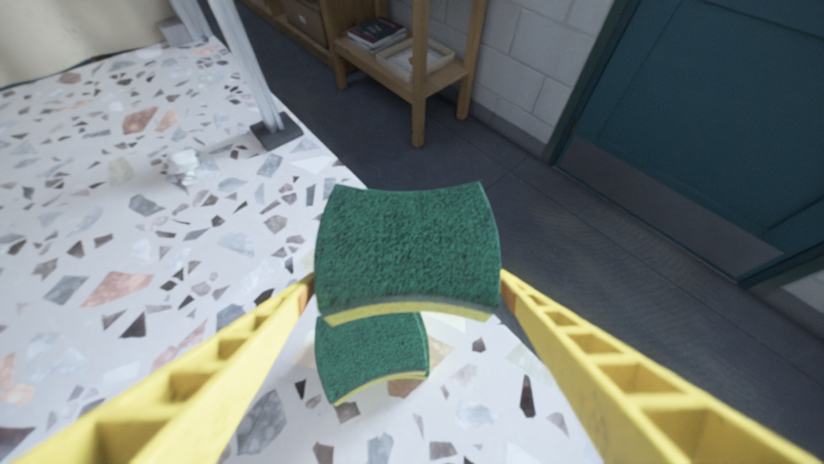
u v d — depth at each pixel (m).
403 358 0.260
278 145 0.470
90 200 0.415
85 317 0.330
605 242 1.385
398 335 0.271
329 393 0.245
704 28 0.948
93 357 0.308
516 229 1.418
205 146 0.474
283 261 0.369
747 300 1.244
